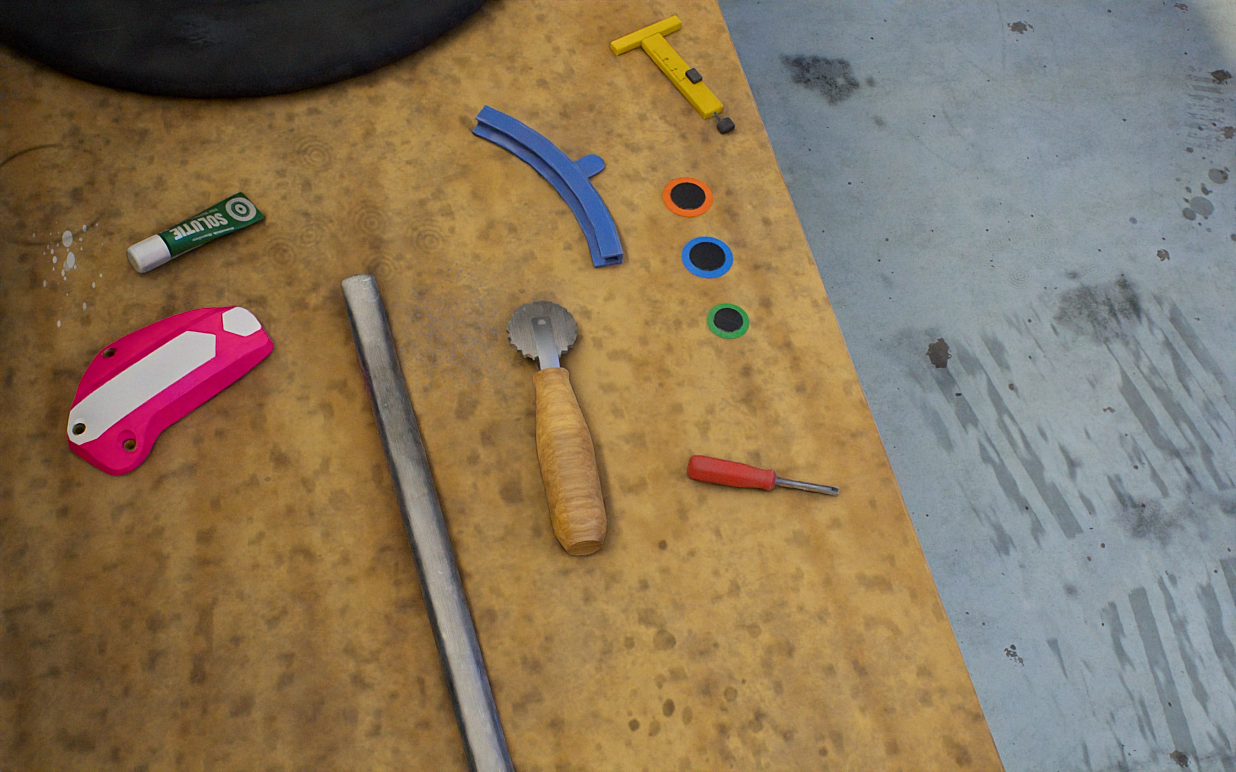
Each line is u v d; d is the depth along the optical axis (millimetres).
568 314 715
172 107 789
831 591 657
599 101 814
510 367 711
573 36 841
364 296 716
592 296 739
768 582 657
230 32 792
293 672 618
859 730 622
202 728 602
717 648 638
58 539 644
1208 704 1567
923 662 641
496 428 692
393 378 695
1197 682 1580
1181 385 1799
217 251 738
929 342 1807
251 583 639
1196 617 1624
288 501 663
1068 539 1667
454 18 822
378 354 702
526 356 703
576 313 732
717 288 747
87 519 651
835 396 716
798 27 2102
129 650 618
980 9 2151
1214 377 1809
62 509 652
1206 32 2158
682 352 724
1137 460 1733
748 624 645
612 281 745
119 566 639
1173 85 2091
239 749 598
